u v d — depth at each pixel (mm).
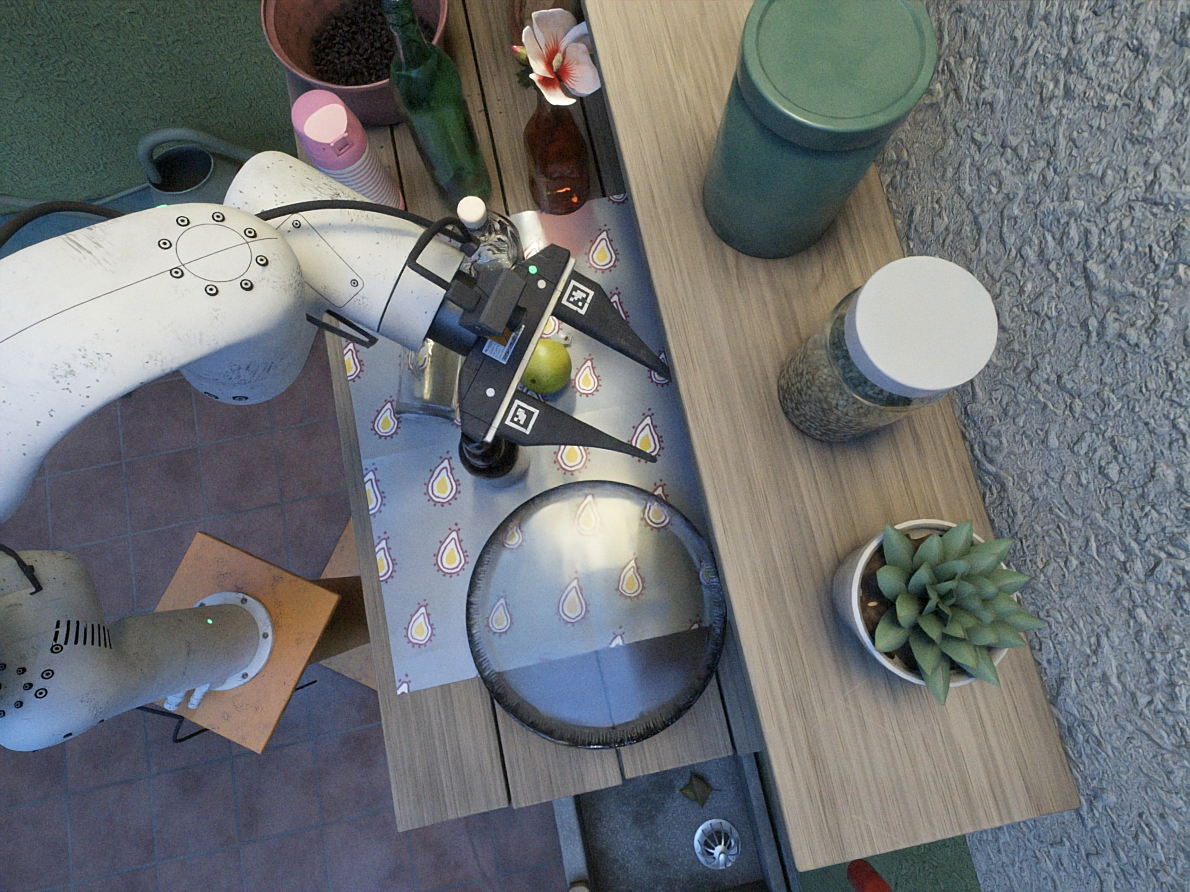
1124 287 279
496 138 865
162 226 284
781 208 357
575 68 623
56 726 529
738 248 413
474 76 881
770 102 292
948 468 392
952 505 388
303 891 1487
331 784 1526
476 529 772
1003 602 293
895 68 295
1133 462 293
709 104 435
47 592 553
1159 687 306
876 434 395
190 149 1118
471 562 766
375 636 753
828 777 362
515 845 1502
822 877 1052
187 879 1492
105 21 971
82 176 1264
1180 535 278
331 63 868
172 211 290
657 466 785
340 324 818
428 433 793
